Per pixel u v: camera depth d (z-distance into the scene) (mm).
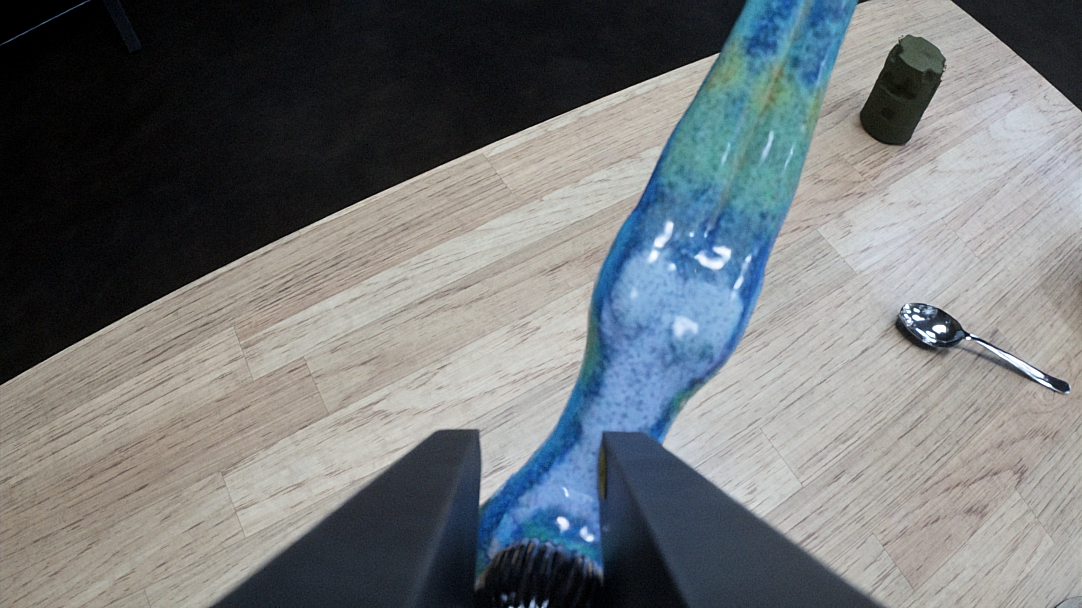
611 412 107
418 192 434
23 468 330
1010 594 295
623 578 72
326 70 1684
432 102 1611
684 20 1793
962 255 410
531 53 1708
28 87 1725
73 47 1816
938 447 342
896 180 444
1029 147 468
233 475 335
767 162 100
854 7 95
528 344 377
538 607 83
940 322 378
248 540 318
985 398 356
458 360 372
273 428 350
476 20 1786
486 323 384
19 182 1512
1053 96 506
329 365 370
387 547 52
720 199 103
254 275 401
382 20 1794
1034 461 334
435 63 1689
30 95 1703
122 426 348
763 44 96
